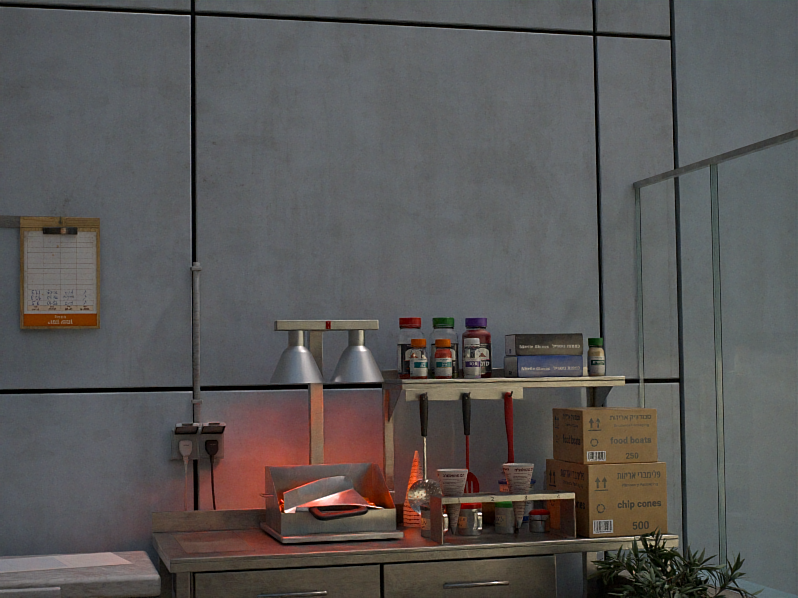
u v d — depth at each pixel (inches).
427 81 171.27
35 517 156.74
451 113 171.85
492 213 172.54
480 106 172.87
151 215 161.83
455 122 171.92
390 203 169.26
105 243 160.32
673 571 135.43
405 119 170.30
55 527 157.24
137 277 161.05
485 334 164.31
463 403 156.65
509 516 152.14
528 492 148.56
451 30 172.42
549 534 151.04
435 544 143.91
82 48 160.78
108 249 160.37
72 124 160.05
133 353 160.49
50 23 159.99
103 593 133.90
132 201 161.35
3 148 157.93
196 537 152.41
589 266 175.48
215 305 163.20
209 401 162.44
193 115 164.46
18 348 157.23
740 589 131.16
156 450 160.58
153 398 160.81
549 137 175.00
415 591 141.44
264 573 137.62
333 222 167.33
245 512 160.31
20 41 159.02
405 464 168.06
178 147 163.04
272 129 166.01
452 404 169.95
